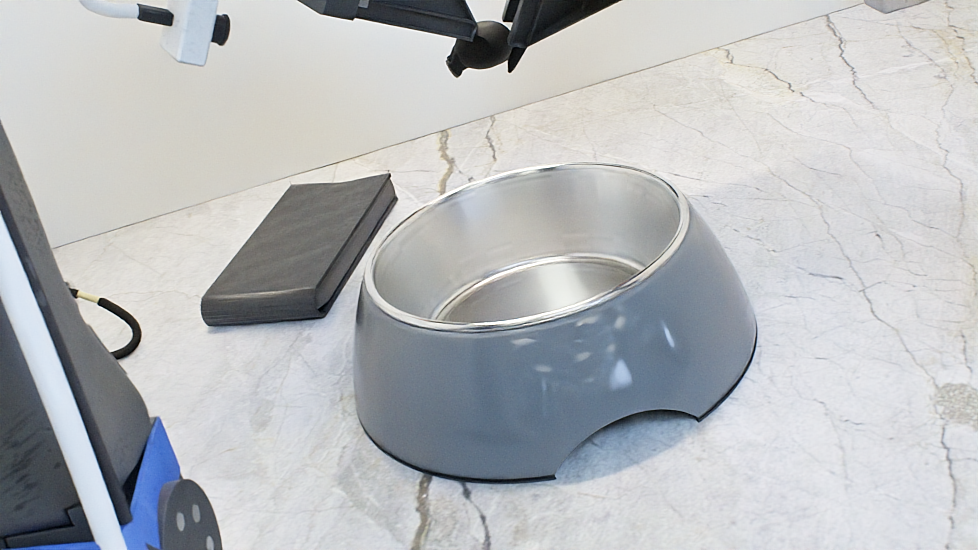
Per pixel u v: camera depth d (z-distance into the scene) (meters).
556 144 0.894
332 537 0.558
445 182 0.882
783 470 0.525
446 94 0.960
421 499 0.567
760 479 0.523
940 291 0.613
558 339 0.543
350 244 0.791
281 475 0.611
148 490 0.367
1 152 0.335
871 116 0.808
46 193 0.932
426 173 0.905
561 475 0.558
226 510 0.596
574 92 0.977
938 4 0.955
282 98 0.936
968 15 0.920
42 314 0.313
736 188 0.764
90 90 0.904
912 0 0.962
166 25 0.623
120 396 0.372
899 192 0.711
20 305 0.299
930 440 0.519
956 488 0.490
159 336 0.777
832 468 0.518
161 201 0.953
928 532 0.473
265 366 0.710
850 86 0.859
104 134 0.921
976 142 0.742
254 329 0.754
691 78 0.943
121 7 0.612
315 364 0.699
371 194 0.838
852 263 0.656
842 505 0.497
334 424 0.640
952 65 0.848
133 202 0.949
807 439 0.539
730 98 0.891
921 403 0.541
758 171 0.778
